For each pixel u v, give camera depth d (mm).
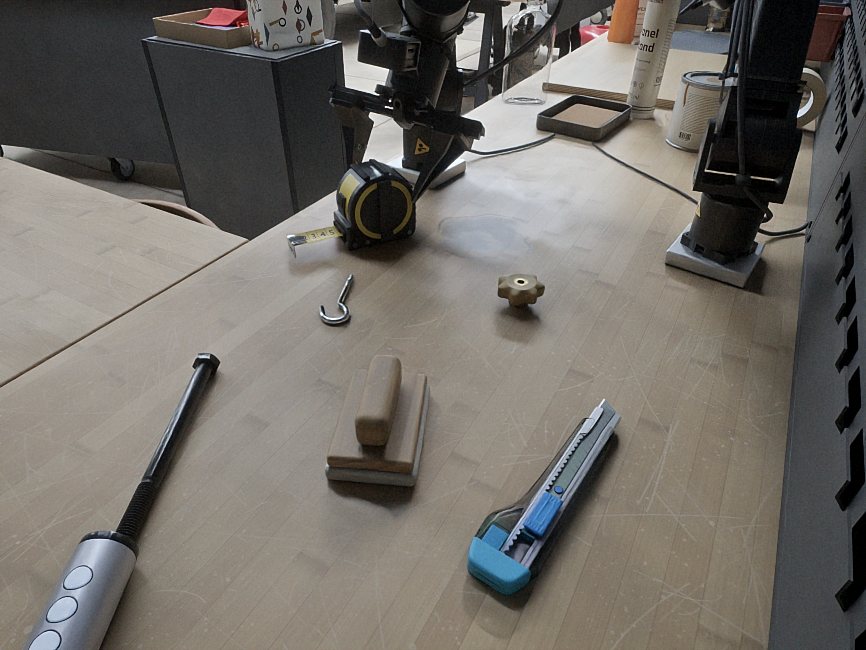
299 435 401
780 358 476
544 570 324
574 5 3566
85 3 2401
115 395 430
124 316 508
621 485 371
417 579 319
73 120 2763
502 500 361
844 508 256
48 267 571
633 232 649
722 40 1493
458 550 333
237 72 1775
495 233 639
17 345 474
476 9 3590
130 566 306
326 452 390
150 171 3137
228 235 629
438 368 460
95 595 280
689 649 291
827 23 990
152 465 363
